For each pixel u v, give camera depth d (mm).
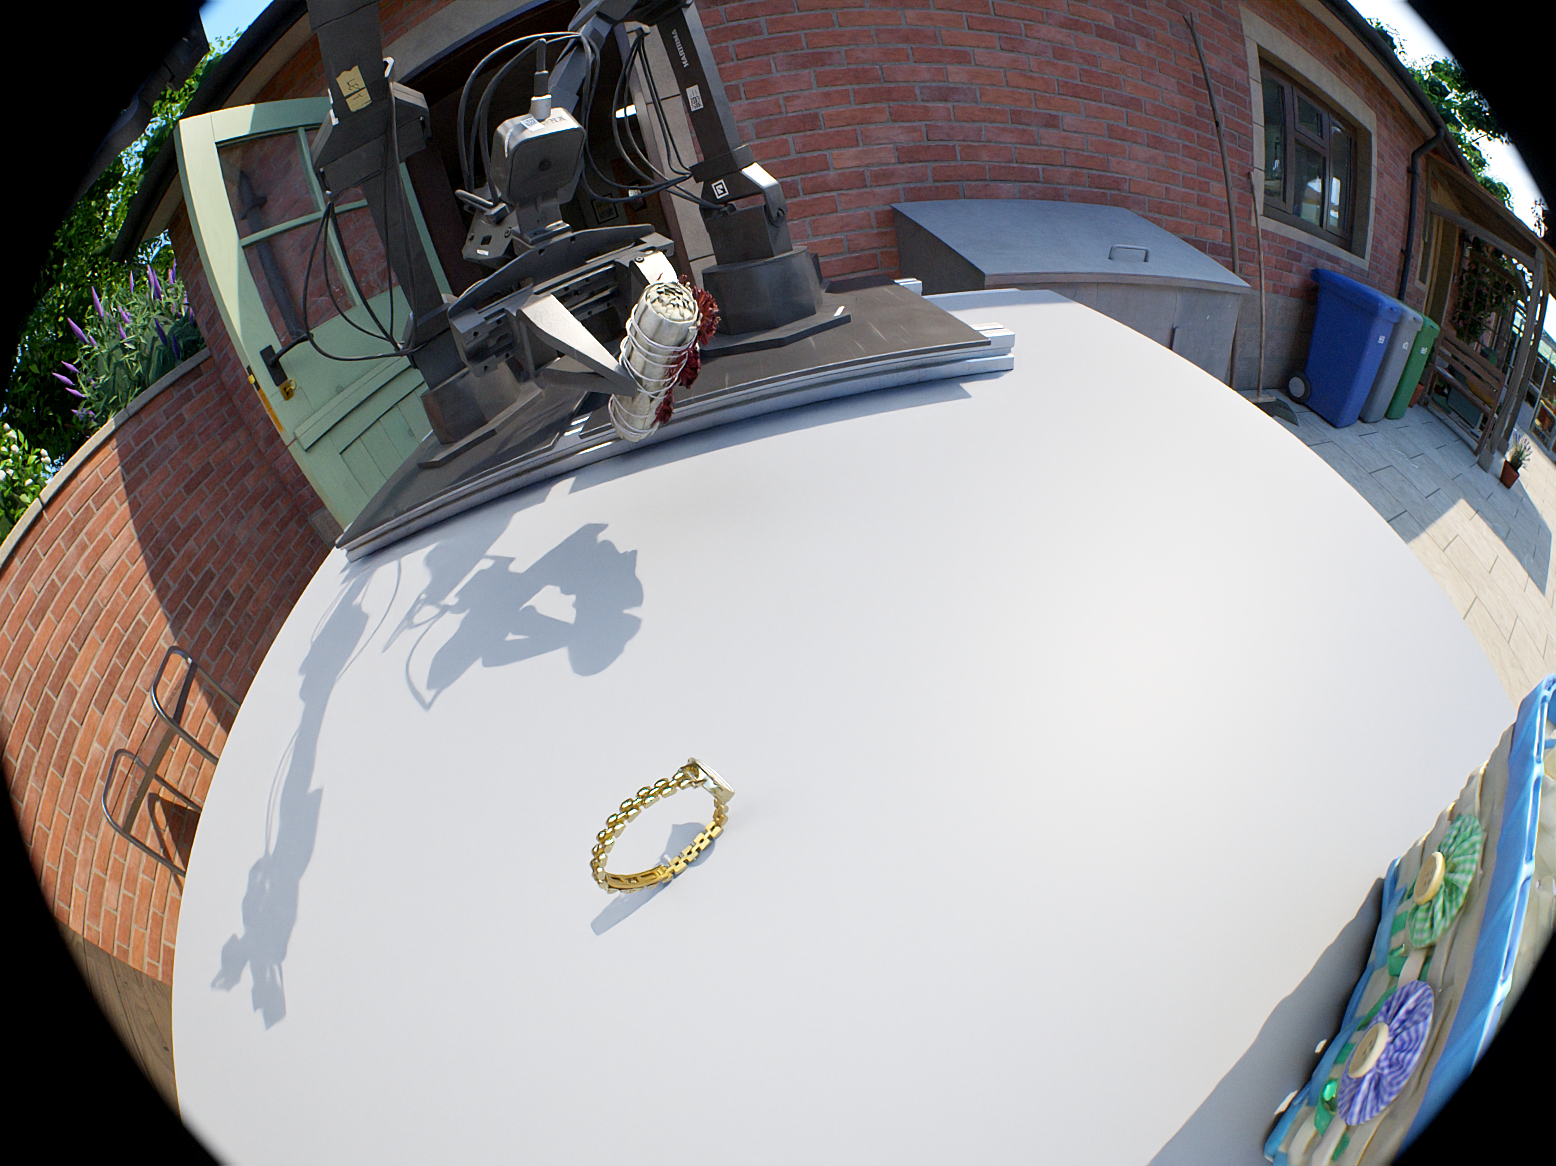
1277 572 191
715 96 295
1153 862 124
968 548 257
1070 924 119
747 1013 119
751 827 172
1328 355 1317
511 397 500
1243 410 314
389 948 128
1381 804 85
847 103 984
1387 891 53
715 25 738
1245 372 1748
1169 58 673
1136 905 115
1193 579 206
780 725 203
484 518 413
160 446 564
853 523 290
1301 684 145
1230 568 204
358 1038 83
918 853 153
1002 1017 102
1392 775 89
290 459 1321
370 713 250
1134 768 152
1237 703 153
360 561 444
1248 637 173
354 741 232
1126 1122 56
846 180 1176
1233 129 822
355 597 380
